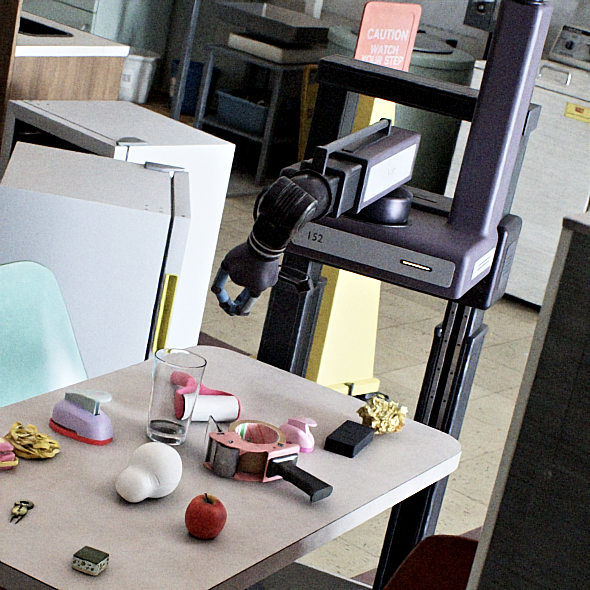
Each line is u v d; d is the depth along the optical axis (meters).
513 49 3.052
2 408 2.975
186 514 2.620
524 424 1.798
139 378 3.246
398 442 3.184
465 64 7.544
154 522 2.653
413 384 5.868
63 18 8.849
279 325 3.488
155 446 2.718
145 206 4.004
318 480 2.835
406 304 6.784
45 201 3.951
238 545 2.631
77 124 4.714
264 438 2.954
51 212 3.961
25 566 2.433
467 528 4.775
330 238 3.103
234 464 2.861
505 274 3.326
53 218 3.966
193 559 2.556
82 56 5.422
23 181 4.009
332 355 5.193
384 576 3.545
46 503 2.644
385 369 5.964
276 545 2.657
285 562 2.677
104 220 3.971
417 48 7.483
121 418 3.036
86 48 5.423
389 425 3.179
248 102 8.244
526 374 1.787
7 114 4.850
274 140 8.249
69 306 4.043
